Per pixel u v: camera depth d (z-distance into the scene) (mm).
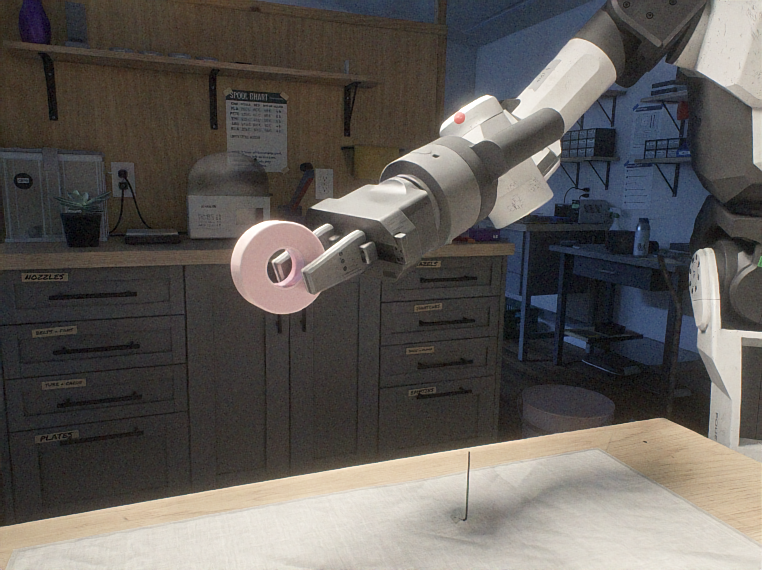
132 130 1949
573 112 821
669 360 2778
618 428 699
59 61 1846
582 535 480
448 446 2001
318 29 2110
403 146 2300
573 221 3641
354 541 466
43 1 1807
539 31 4274
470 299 1935
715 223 934
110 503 1627
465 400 2004
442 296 1895
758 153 786
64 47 1717
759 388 874
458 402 1995
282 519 495
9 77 1807
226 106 2039
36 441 1524
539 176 565
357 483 558
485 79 4977
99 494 1620
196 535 471
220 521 490
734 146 803
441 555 450
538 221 3676
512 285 3646
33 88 1833
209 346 1652
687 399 3008
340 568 434
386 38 2205
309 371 1773
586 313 3929
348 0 4426
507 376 3349
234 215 1830
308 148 2168
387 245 451
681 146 2961
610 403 2044
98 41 1874
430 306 1873
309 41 2106
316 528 483
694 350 3160
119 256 1493
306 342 1754
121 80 1914
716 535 487
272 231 421
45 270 1475
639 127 3444
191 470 1693
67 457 1575
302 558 445
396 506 517
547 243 3592
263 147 2107
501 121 557
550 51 4169
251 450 1757
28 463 1536
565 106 813
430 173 485
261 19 2036
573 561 447
